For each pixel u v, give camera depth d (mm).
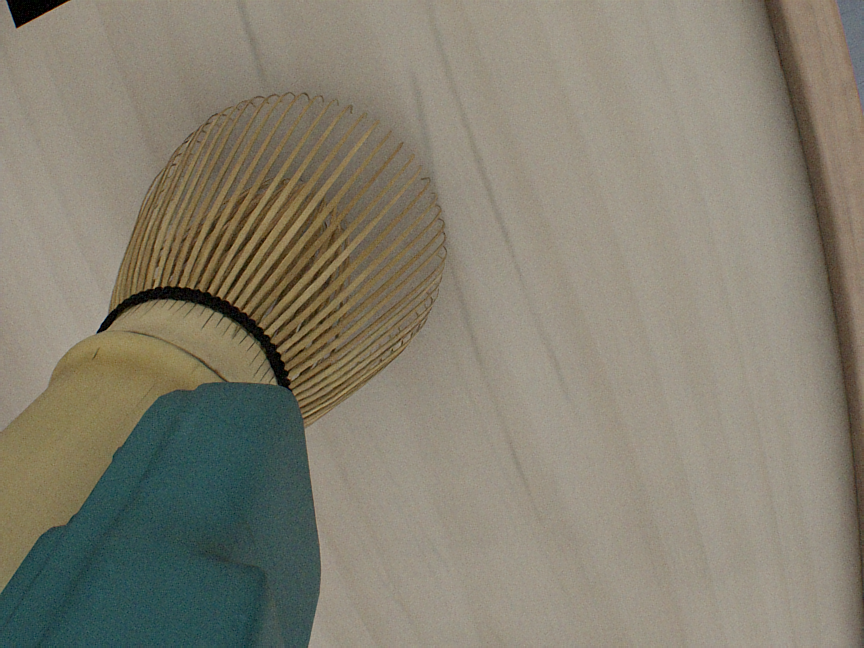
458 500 168
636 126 141
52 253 163
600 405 157
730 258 145
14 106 155
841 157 127
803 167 139
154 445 52
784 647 172
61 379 75
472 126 145
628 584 170
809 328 147
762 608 168
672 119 140
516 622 177
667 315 150
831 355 148
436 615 179
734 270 146
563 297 152
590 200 146
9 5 149
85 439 64
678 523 163
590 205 146
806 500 158
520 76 141
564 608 174
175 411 57
